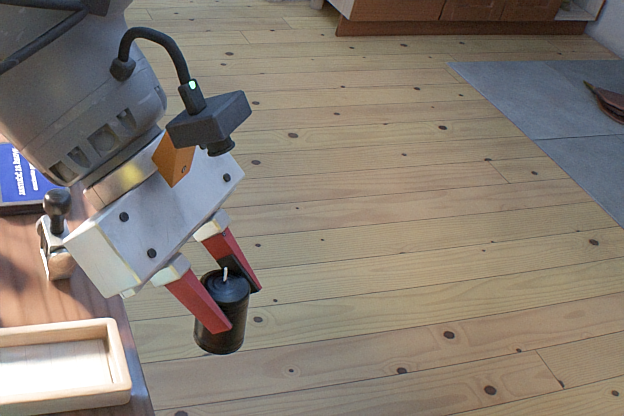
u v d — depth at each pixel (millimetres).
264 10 2887
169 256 425
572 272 1671
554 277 1656
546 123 2246
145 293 1599
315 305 1578
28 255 643
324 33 2733
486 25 2779
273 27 2756
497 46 2726
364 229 1792
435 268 1679
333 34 2729
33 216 687
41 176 714
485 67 2556
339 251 1724
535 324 1531
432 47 2681
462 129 2200
